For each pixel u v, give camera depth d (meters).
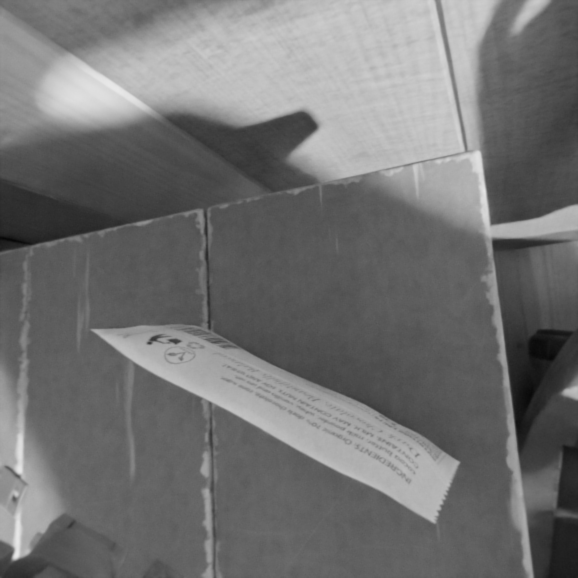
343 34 0.277
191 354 0.200
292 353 0.234
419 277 0.213
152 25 0.262
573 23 0.278
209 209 0.267
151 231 0.282
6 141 0.382
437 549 0.196
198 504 0.245
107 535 0.268
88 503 0.276
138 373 0.273
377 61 0.304
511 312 0.883
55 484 0.289
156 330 0.223
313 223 0.238
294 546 0.221
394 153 0.444
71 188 0.486
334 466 0.158
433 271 0.210
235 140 0.401
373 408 0.214
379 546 0.205
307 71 0.311
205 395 0.183
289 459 0.228
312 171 0.476
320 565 0.215
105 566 0.074
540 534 0.549
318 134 0.398
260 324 0.244
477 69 0.318
